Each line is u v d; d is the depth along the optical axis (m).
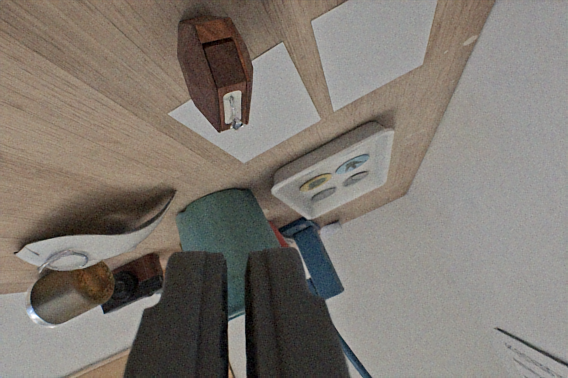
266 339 0.052
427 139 0.647
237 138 0.348
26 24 0.167
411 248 1.146
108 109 0.241
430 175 0.804
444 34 0.330
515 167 0.426
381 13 0.263
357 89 0.358
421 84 0.413
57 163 0.271
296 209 0.603
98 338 1.390
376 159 0.587
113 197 0.359
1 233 0.333
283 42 0.251
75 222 0.375
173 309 0.055
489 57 0.369
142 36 0.198
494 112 0.413
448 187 0.720
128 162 0.311
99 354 1.375
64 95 0.214
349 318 1.154
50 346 1.443
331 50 0.280
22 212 0.314
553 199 0.382
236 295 0.398
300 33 0.250
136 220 0.438
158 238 0.537
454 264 1.009
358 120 0.434
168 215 0.466
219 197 0.452
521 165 0.411
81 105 0.227
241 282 0.403
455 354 1.052
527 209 0.447
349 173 0.631
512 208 0.487
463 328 1.060
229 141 0.347
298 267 0.065
